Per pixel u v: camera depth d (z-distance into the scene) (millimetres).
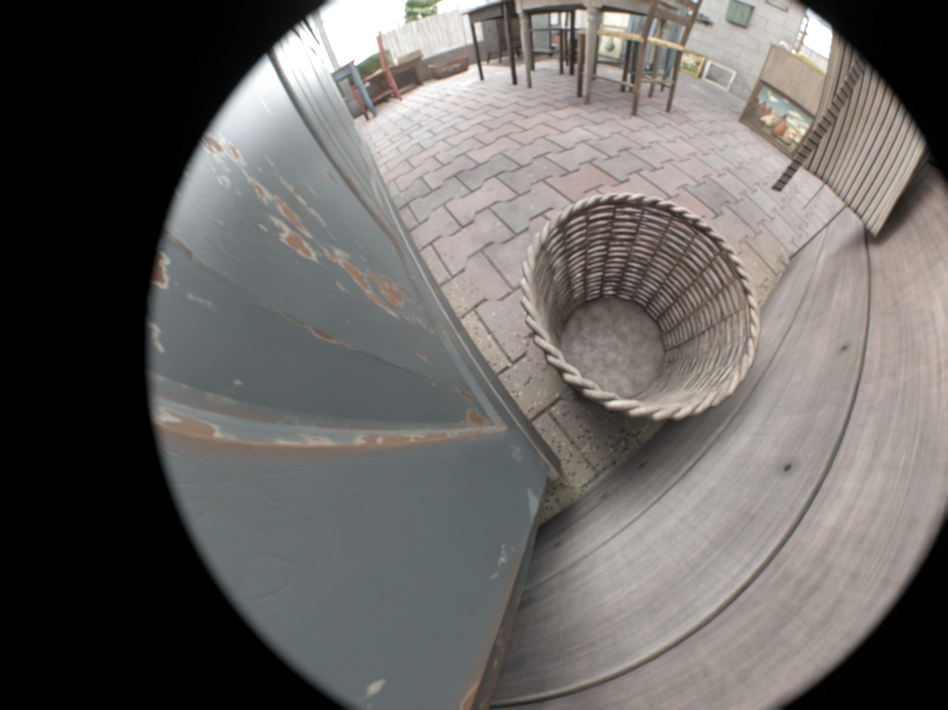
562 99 917
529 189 642
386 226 296
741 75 1145
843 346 128
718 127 908
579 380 215
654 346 487
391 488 53
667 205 287
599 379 468
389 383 98
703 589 80
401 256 319
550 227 273
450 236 591
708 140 815
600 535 225
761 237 610
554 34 1608
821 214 723
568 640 90
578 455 438
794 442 122
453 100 1020
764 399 208
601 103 902
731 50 902
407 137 851
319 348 58
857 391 87
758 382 259
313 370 53
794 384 174
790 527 72
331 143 147
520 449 235
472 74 1348
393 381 103
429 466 80
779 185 204
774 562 61
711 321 337
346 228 129
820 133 99
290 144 52
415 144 809
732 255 266
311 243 72
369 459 52
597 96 948
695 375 330
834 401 106
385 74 956
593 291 490
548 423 454
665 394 357
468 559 56
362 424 68
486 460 137
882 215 87
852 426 76
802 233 643
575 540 249
